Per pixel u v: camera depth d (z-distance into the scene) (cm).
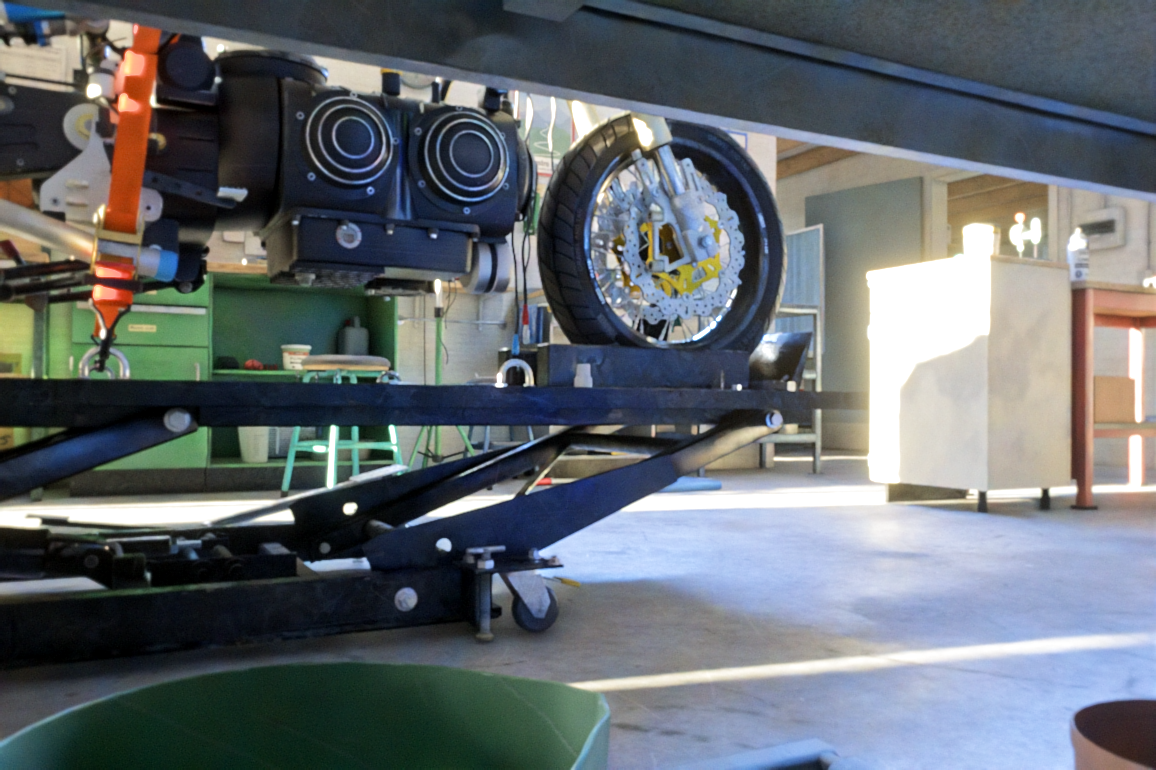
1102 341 581.7
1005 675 125.4
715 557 220.2
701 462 169.2
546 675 123.7
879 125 43.9
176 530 182.8
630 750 97.2
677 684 120.2
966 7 36.7
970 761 94.9
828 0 36.2
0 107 130.1
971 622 156.1
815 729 103.9
